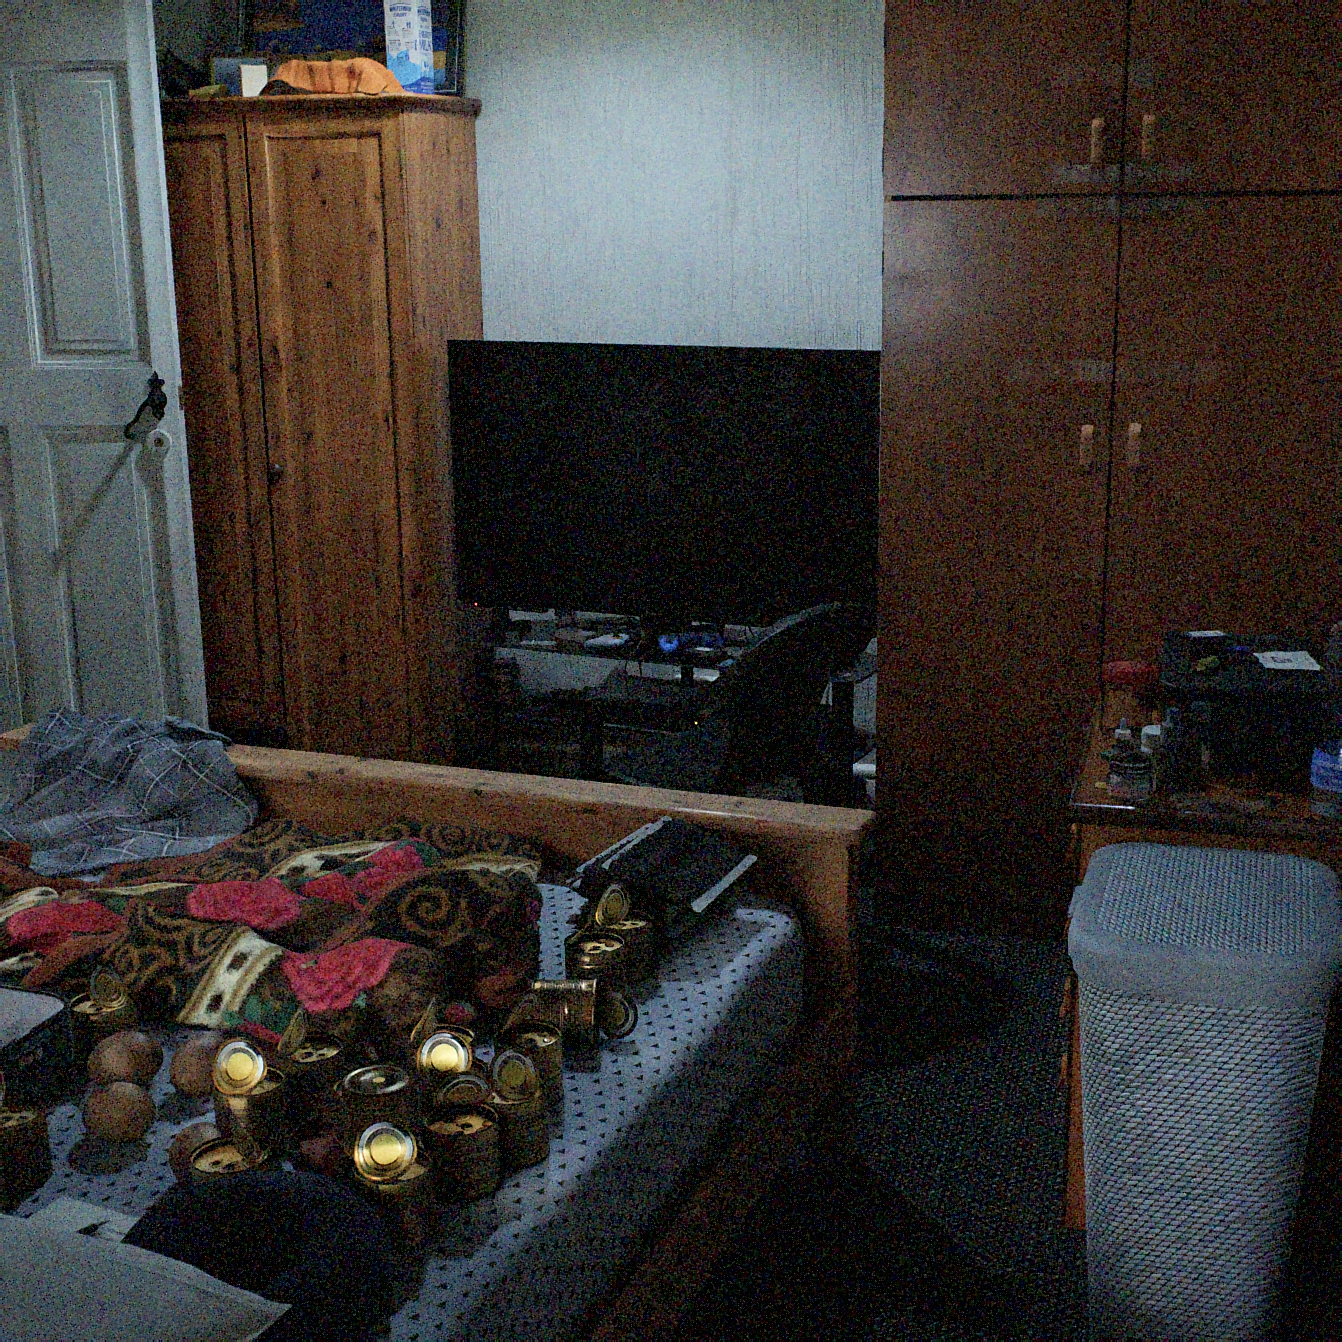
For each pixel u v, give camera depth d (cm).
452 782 321.6
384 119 432.3
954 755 404.0
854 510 423.3
